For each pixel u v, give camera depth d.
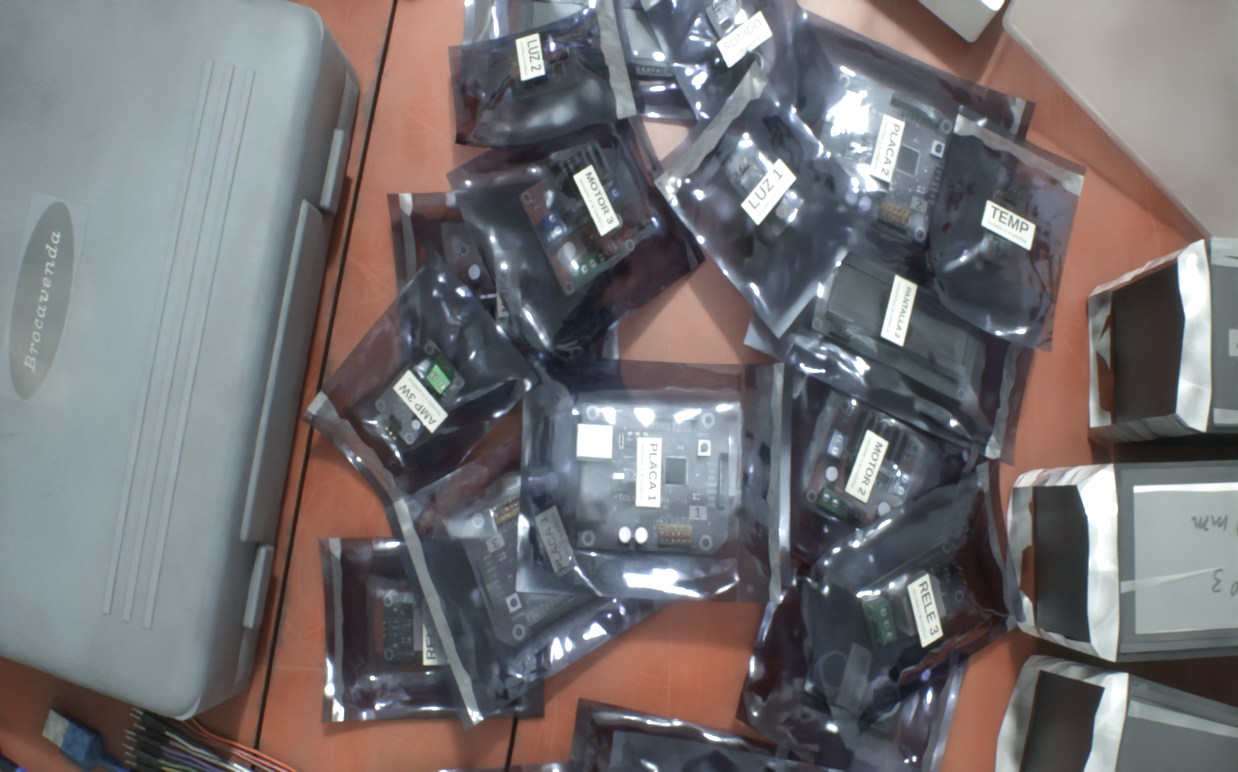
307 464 0.595
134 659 0.504
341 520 0.592
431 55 0.606
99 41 0.521
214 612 0.512
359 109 0.604
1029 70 0.604
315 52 0.524
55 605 0.505
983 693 0.585
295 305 0.544
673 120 0.603
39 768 0.584
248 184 0.516
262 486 0.540
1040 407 0.594
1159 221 0.599
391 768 0.584
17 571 0.506
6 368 0.511
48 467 0.509
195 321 0.513
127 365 0.511
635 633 0.588
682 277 0.598
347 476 0.593
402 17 0.607
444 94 0.605
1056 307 0.597
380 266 0.599
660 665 0.587
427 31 0.607
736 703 0.586
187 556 0.506
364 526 0.592
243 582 0.543
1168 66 0.604
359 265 0.599
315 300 0.584
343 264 0.602
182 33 0.520
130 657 0.504
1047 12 0.606
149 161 0.517
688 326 0.597
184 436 0.509
